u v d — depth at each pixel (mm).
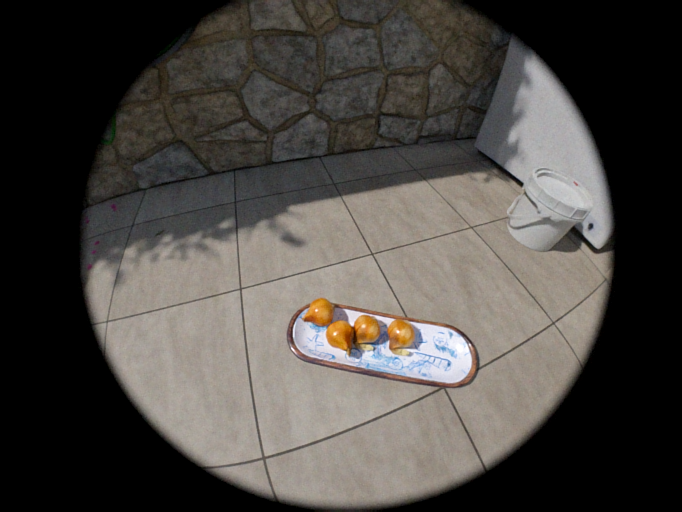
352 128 1195
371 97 1107
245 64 838
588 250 877
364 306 689
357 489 403
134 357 545
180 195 1010
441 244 866
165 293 684
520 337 631
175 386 514
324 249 829
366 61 974
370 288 730
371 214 964
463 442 462
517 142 1087
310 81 965
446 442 465
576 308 691
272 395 524
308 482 409
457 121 1391
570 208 677
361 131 1224
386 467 434
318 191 1055
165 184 1064
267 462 430
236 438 456
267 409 503
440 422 494
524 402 512
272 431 473
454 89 1203
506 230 933
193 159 1021
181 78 780
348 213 963
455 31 970
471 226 939
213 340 601
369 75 1026
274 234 869
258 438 461
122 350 551
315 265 781
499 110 1129
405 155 1312
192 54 739
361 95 1083
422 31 945
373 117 1194
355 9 801
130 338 578
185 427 455
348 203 1006
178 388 512
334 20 826
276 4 709
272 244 836
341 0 762
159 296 675
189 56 739
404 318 627
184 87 811
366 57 962
